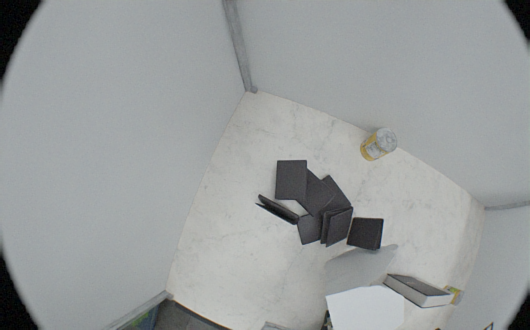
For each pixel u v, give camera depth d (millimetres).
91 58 93
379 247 368
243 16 291
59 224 95
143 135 236
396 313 203
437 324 342
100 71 115
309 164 522
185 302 434
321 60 351
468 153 315
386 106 387
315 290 443
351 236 452
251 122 552
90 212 156
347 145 532
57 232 90
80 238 134
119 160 200
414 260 443
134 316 245
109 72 129
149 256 334
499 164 222
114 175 196
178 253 471
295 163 483
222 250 475
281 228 486
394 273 439
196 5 195
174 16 173
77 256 123
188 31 219
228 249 475
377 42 237
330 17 233
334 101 477
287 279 454
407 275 433
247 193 508
